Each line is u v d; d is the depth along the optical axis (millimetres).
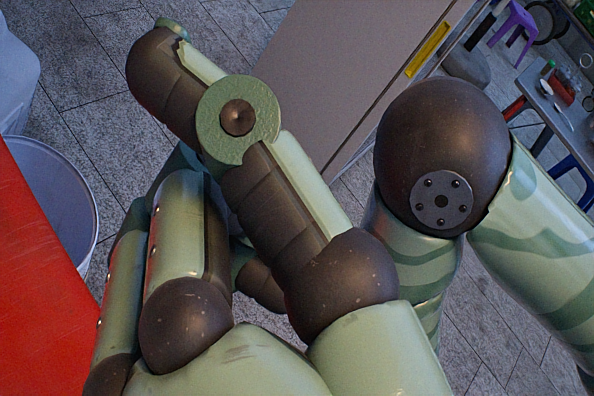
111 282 113
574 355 344
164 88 103
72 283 416
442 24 1840
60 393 367
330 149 2177
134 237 122
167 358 85
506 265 311
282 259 97
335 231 97
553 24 4978
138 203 130
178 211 105
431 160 287
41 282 400
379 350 87
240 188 99
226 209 118
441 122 288
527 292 320
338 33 2020
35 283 397
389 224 320
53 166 1202
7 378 350
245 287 147
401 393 84
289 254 96
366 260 94
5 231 404
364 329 88
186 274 93
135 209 128
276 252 98
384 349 87
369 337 88
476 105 293
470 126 287
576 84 2846
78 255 1199
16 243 404
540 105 2592
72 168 1197
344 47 2026
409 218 308
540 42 5079
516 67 4478
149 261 100
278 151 99
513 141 306
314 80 2120
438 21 1861
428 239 312
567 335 331
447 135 285
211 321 87
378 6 1923
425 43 1887
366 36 1976
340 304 92
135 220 125
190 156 119
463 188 288
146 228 125
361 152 2443
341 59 2045
